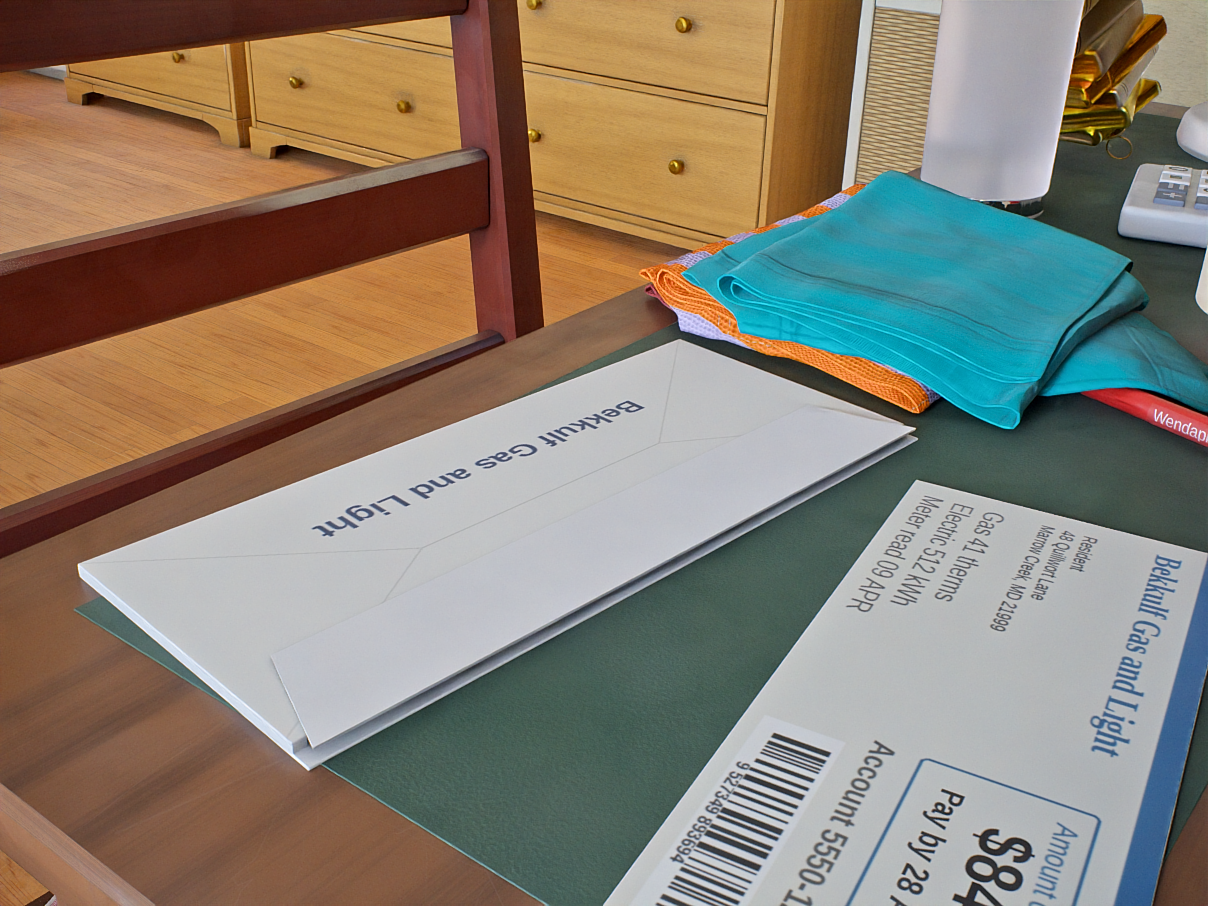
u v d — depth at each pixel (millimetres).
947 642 335
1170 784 289
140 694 310
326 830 272
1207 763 297
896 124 2590
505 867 263
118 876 259
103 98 4159
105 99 4148
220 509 389
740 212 2699
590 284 2748
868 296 493
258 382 2259
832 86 2724
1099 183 745
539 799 281
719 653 330
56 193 3222
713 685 318
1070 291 515
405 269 2799
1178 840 276
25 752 291
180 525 380
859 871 263
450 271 2795
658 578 360
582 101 2850
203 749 293
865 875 262
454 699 311
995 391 458
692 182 2747
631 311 545
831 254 532
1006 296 501
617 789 285
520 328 767
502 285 754
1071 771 292
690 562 368
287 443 429
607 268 2842
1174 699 317
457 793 282
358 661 315
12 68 527
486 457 414
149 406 2162
